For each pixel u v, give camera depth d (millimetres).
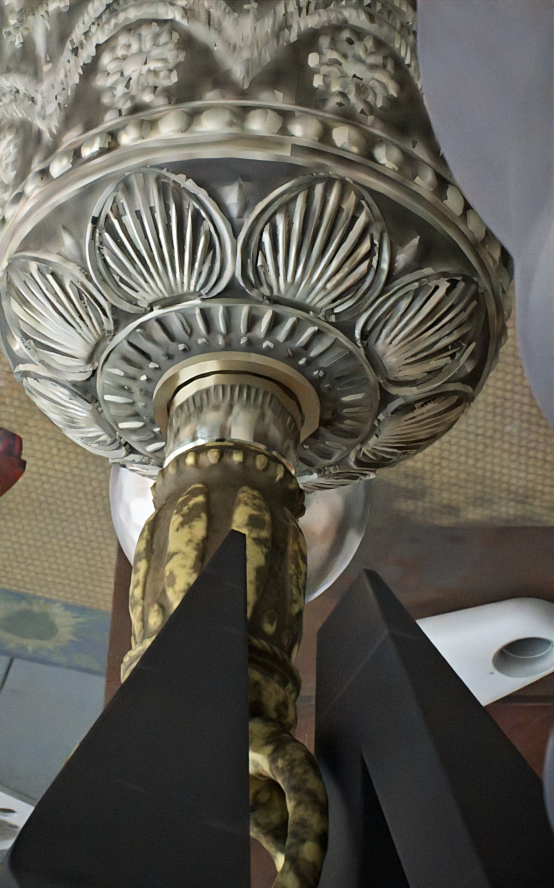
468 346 221
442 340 218
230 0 217
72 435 238
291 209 207
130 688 155
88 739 147
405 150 213
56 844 136
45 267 218
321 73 213
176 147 208
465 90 88
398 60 217
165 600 197
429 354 219
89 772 144
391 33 217
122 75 217
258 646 192
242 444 210
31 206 218
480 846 155
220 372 216
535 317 79
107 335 218
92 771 144
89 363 222
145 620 199
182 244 209
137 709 153
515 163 83
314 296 210
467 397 230
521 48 82
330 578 309
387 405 223
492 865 154
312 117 208
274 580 199
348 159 208
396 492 348
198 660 163
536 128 79
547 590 367
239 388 214
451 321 218
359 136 209
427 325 215
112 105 216
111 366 221
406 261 210
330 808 180
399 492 348
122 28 220
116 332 217
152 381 221
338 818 178
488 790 163
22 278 222
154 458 234
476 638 366
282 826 194
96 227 212
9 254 222
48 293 218
